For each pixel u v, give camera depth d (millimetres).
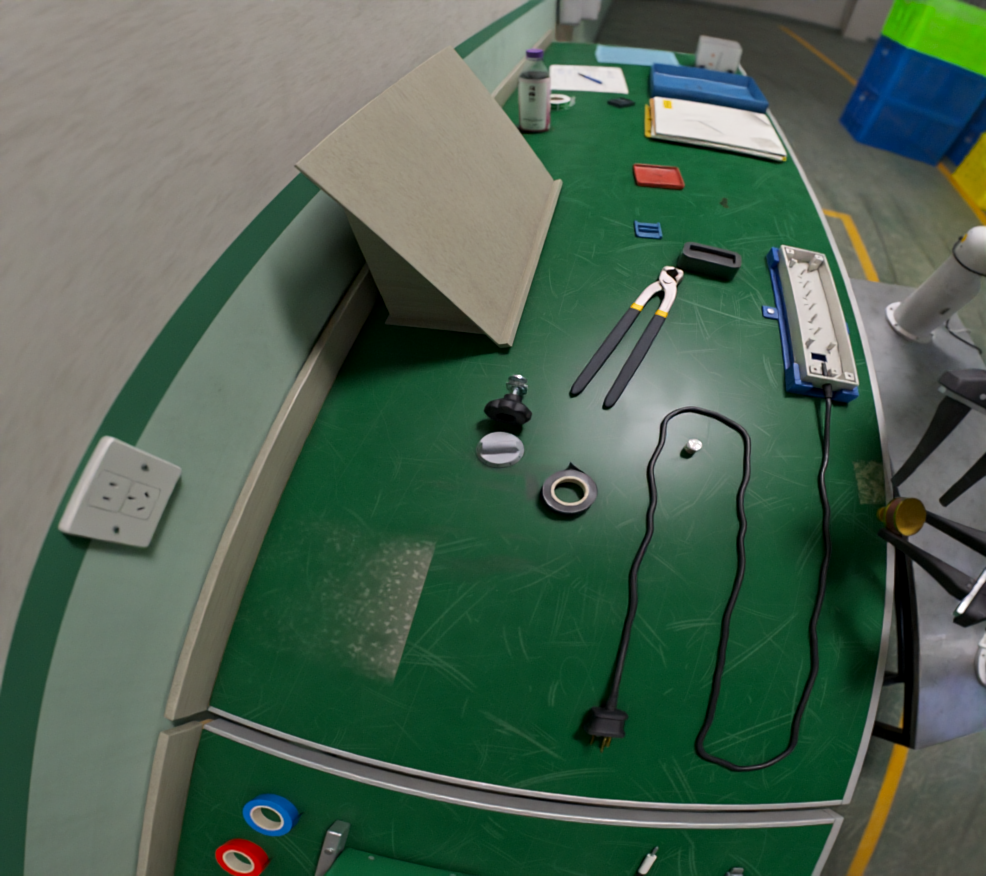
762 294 598
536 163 674
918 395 696
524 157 640
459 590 438
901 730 474
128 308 265
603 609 421
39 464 221
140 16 156
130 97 191
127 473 286
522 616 423
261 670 402
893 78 1652
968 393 269
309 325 504
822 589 404
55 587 234
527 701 382
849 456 477
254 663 406
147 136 220
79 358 237
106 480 268
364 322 607
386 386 553
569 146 812
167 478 328
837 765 314
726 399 521
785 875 252
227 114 274
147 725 310
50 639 225
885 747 807
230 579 417
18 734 179
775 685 368
